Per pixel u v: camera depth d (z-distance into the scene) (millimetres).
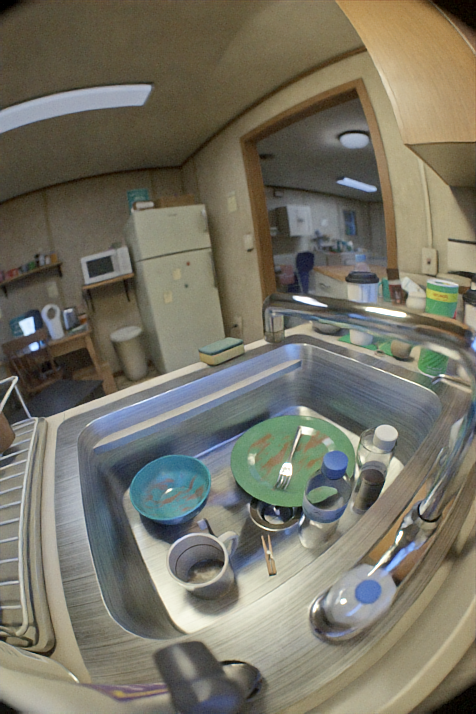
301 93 911
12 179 1291
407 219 851
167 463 480
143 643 104
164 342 2249
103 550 221
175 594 267
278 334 258
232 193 1874
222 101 1161
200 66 735
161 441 509
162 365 2451
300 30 405
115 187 2190
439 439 250
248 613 132
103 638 101
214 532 374
